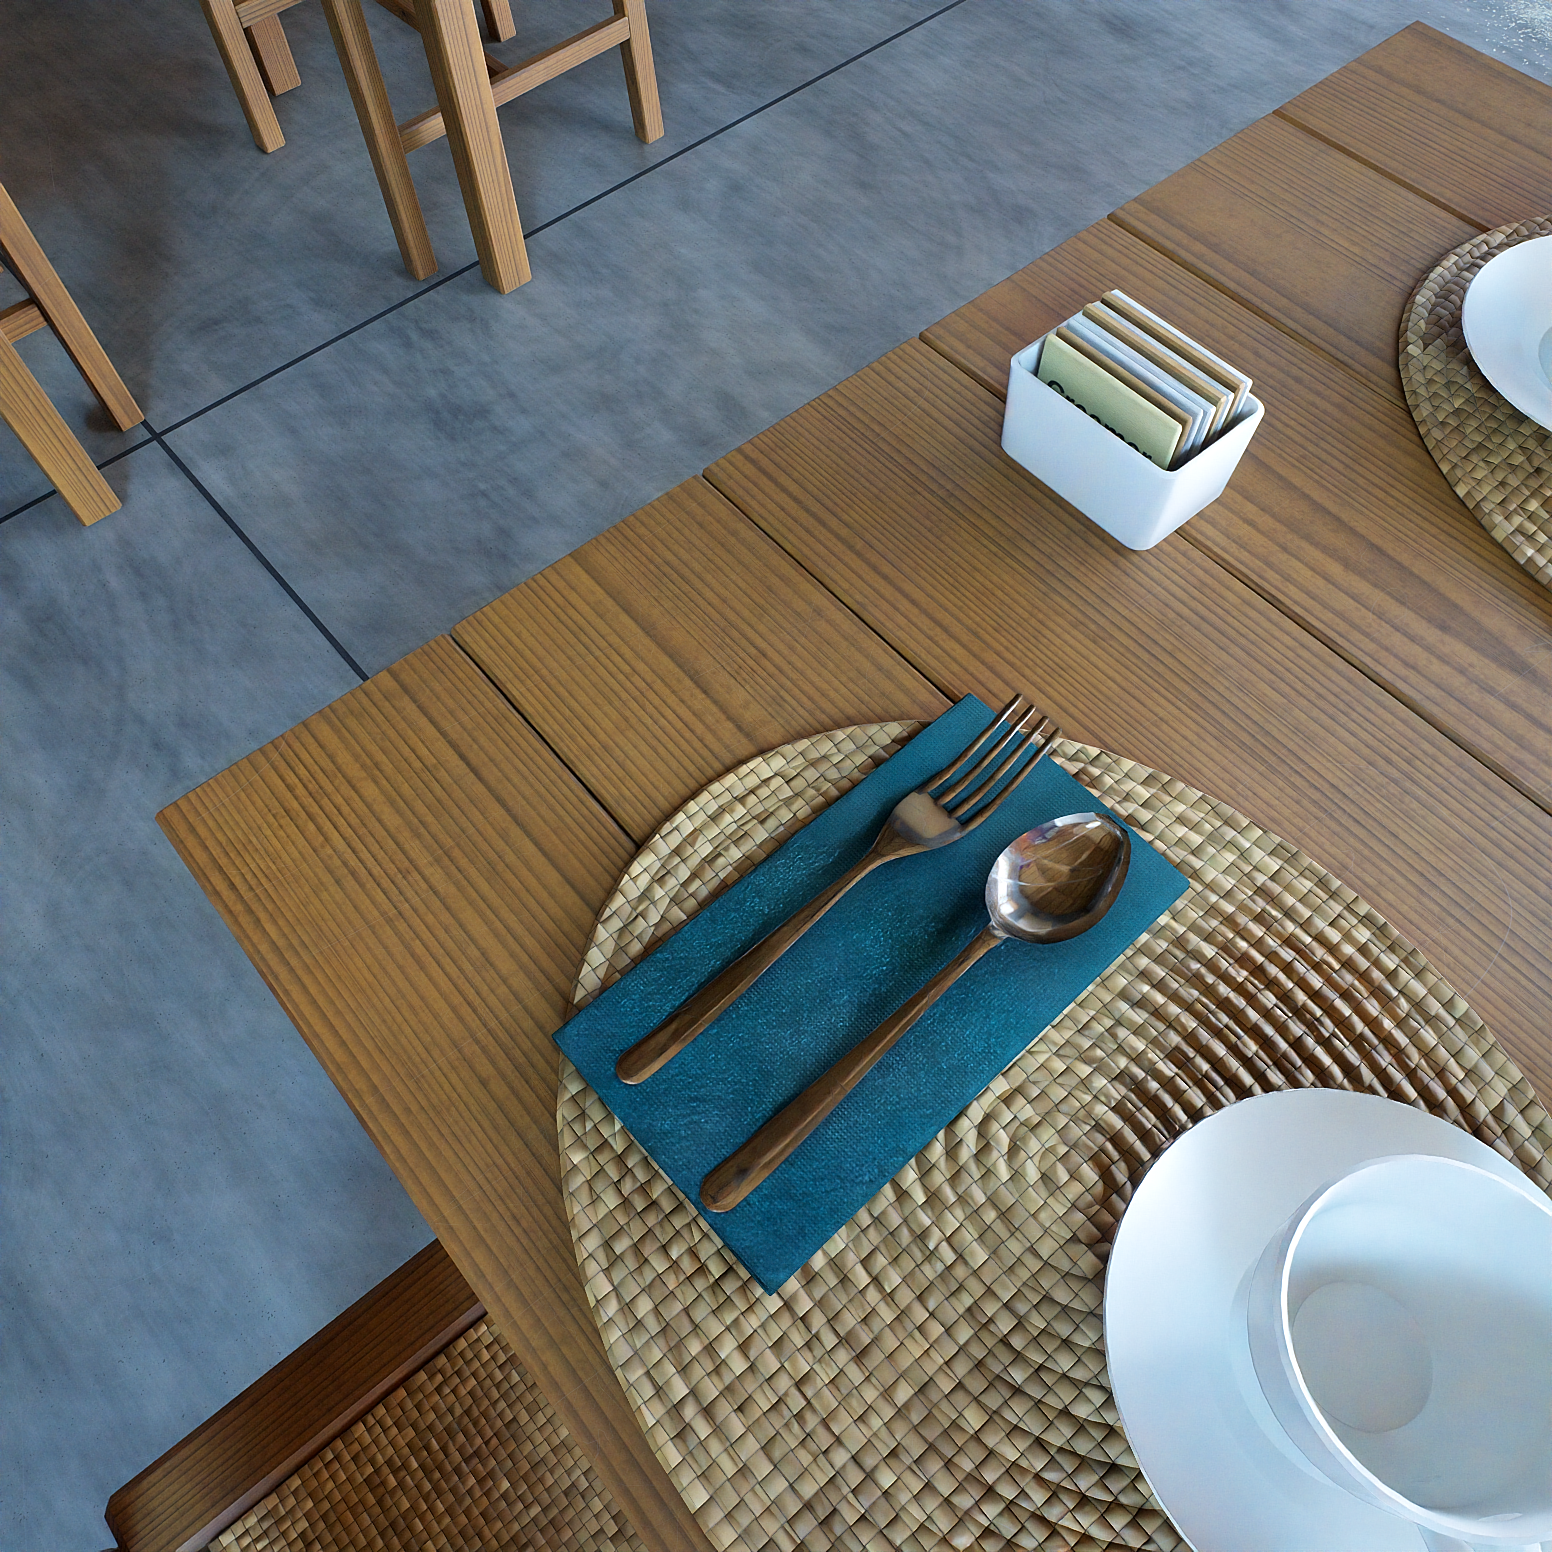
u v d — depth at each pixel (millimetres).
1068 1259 376
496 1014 423
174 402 1622
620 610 508
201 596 1462
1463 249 601
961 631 500
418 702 487
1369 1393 346
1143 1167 389
